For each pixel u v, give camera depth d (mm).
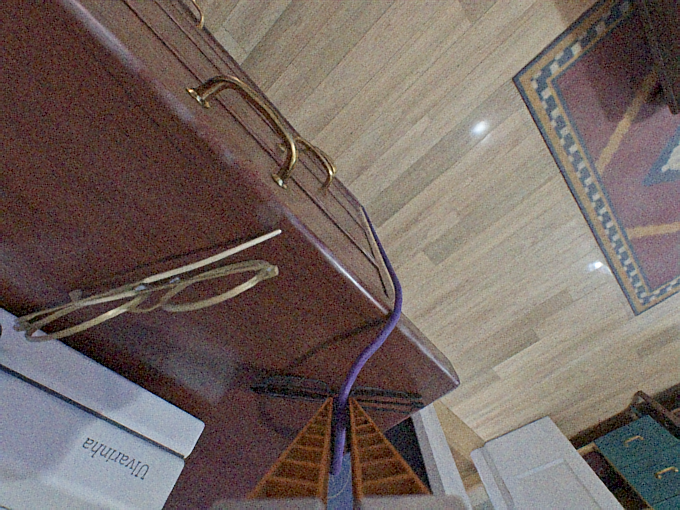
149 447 150
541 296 1337
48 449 121
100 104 112
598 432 1804
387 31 884
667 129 1036
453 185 1097
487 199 1127
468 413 1676
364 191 1093
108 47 104
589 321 1414
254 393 183
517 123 1012
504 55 923
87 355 164
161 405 168
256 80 926
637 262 1272
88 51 104
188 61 276
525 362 1517
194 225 134
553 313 1382
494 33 897
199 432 175
